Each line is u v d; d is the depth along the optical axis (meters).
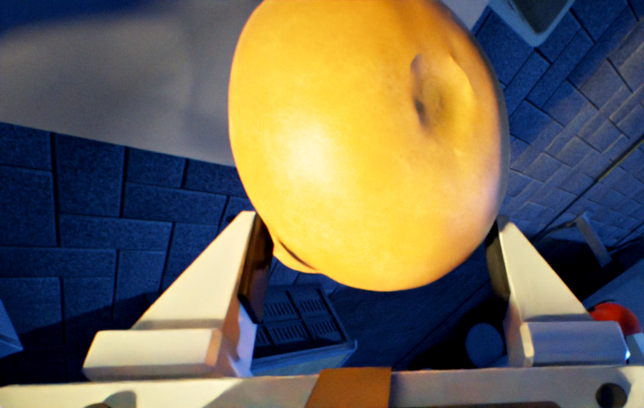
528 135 1.403
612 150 1.821
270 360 1.274
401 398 0.075
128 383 0.072
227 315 0.092
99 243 0.947
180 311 0.091
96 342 0.082
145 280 1.124
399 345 2.917
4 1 0.210
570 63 1.186
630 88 1.462
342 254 0.089
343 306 1.890
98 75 0.256
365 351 2.652
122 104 0.277
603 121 1.564
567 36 1.086
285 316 1.443
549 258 2.833
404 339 2.859
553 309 0.100
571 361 0.091
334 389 0.069
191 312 0.091
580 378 0.080
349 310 1.963
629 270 2.192
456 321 3.101
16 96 0.246
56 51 0.237
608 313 0.202
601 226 2.764
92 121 0.277
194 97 0.296
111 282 1.069
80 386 0.071
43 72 0.242
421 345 3.227
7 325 0.557
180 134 0.314
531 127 1.371
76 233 0.895
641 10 1.136
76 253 0.940
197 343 0.084
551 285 0.105
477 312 2.950
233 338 0.094
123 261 1.028
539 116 1.338
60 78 0.248
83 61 0.247
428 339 3.168
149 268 1.092
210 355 0.083
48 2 0.218
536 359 0.090
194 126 0.314
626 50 1.257
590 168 1.875
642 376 0.082
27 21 0.220
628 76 1.383
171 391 0.072
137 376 0.081
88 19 0.231
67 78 0.250
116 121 0.285
